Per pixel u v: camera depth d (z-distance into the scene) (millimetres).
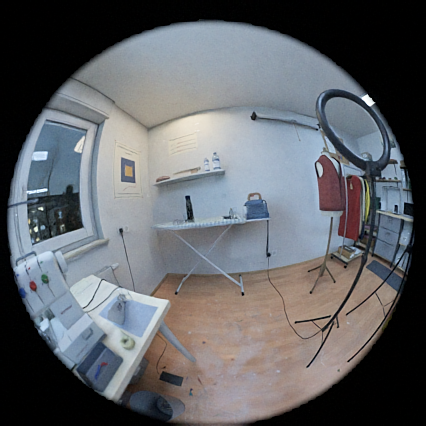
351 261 846
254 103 949
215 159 1162
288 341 434
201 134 1235
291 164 1155
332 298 580
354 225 759
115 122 648
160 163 1385
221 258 1542
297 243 1352
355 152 722
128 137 926
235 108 1074
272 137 1113
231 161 1272
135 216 1183
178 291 1322
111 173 798
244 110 1065
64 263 125
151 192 1487
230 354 474
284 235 1360
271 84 519
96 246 632
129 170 1054
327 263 1136
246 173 1278
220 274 1588
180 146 1302
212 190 1377
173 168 1379
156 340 589
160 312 286
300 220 1285
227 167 1294
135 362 93
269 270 1474
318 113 187
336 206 627
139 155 1198
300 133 1005
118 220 920
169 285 1452
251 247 1455
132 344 137
